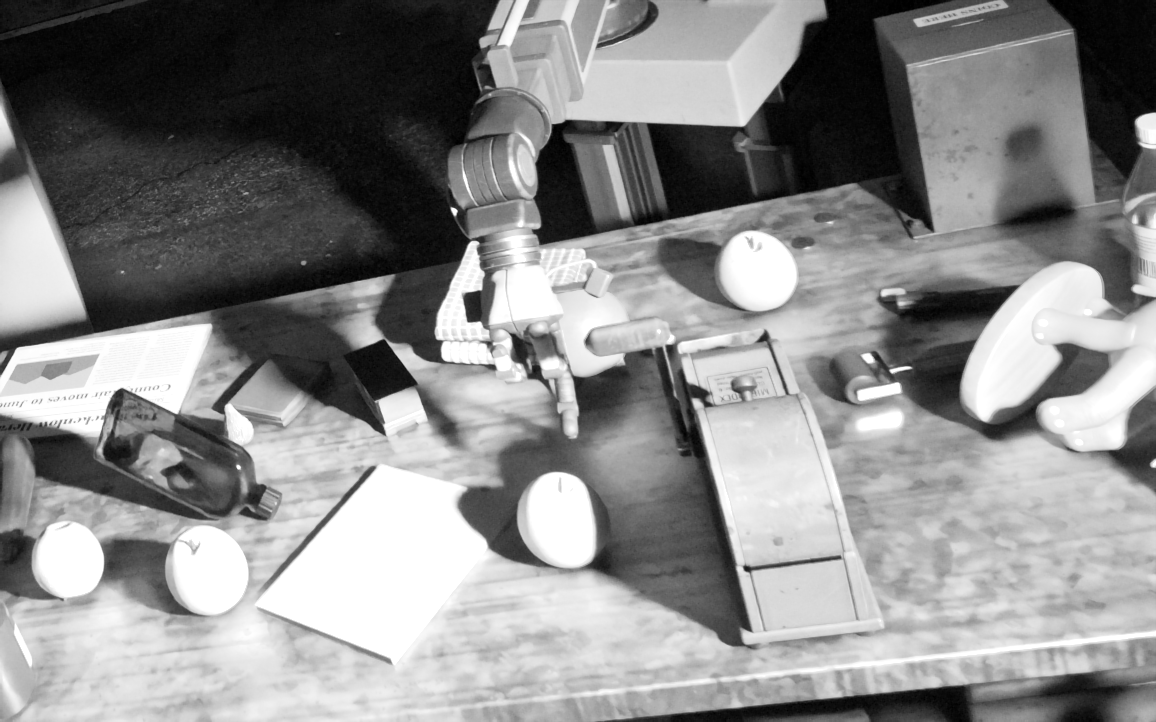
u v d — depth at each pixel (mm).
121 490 1799
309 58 4843
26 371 2107
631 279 1824
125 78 5254
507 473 1591
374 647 1424
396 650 1411
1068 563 1255
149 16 5756
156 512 1738
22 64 5768
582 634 1365
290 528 1632
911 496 1376
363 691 1394
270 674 1453
